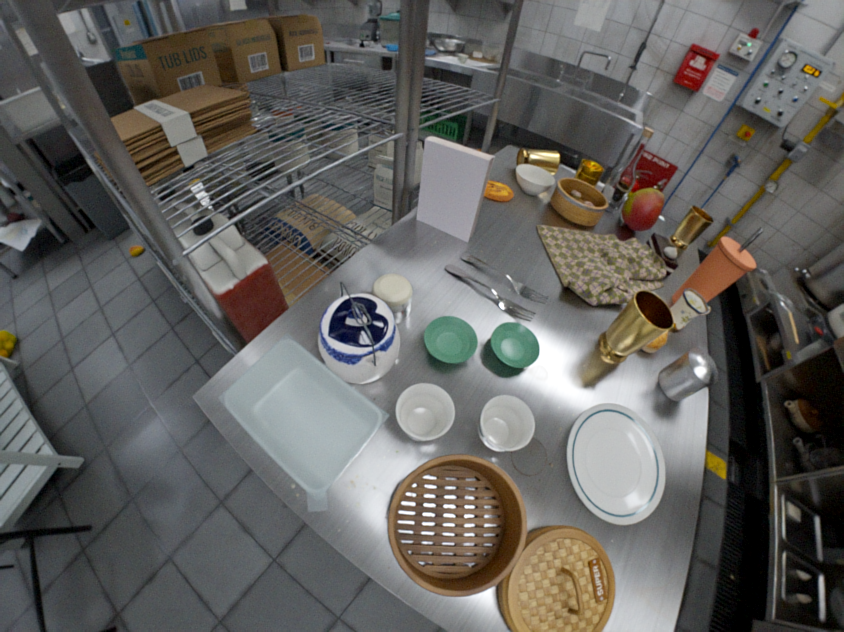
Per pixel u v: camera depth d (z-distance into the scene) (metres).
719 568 0.780
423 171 0.544
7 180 1.133
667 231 0.757
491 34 1.922
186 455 0.976
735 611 0.681
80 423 0.958
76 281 1.436
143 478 0.890
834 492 0.623
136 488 0.862
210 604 0.687
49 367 1.079
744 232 1.670
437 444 0.372
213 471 0.960
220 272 0.485
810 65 0.825
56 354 1.128
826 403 0.928
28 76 1.415
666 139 1.696
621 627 0.232
